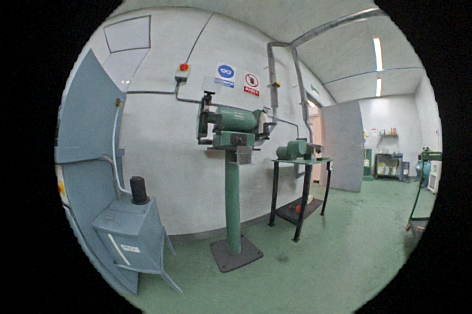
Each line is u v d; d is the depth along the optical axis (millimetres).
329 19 531
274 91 987
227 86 919
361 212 834
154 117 602
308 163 740
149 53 462
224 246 686
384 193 954
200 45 731
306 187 764
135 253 127
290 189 1427
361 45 648
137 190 346
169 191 663
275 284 321
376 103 1922
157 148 626
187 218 720
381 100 1693
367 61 912
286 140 1359
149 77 528
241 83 1003
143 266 121
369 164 2084
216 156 881
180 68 604
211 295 211
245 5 639
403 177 874
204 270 413
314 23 753
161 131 641
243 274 425
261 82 1147
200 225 774
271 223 1050
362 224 613
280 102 1314
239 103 994
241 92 1004
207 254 585
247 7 680
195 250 598
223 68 886
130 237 142
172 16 425
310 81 1958
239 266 485
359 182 1491
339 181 1908
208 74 815
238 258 562
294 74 1579
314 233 799
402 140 1085
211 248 639
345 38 743
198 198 787
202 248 643
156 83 575
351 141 1718
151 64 509
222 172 908
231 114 579
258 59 1133
